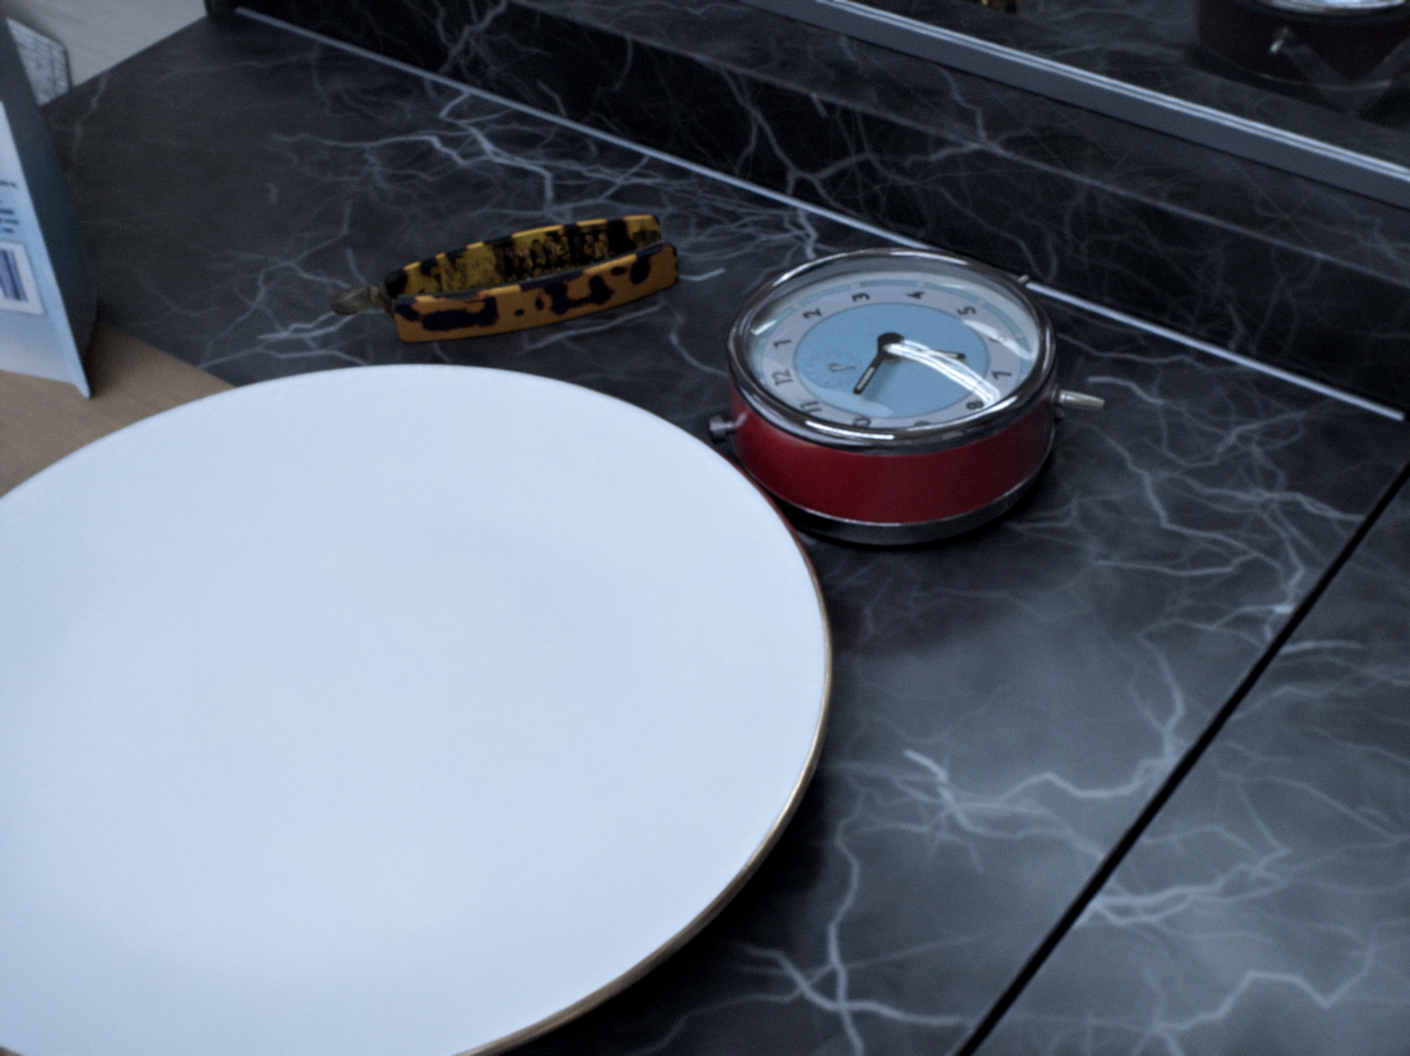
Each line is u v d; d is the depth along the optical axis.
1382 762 0.529
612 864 0.500
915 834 0.520
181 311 0.718
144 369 0.687
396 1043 0.452
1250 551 0.593
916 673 0.564
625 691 0.549
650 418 0.611
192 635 0.575
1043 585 0.587
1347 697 0.547
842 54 0.736
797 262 0.719
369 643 0.569
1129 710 0.549
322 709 0.550
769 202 0.750
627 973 0.458
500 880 0.503
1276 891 0.500
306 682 0.559
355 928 0.494
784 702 0.525
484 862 0.507
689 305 0.703
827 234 0.731
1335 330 0.637
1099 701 0.552
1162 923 0.495
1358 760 0.530
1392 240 0.629
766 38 0.749
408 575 0.589
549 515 0.603
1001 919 0.499
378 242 0.744
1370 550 0.591
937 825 0.522
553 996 0.457
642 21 0.764
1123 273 0.676
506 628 0.570
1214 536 0.599
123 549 0.599
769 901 0.507
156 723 0.550
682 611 0.566
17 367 0.687
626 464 0.605
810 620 0.542
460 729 0.542
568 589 0.581
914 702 0.555
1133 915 0.497
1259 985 0.479
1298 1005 0.474
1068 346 0.673
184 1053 0.454
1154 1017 0.474
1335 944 0.487
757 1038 0.476
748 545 0.572
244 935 0.494
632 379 0.673
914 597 0.587
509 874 0.504
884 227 0.732
